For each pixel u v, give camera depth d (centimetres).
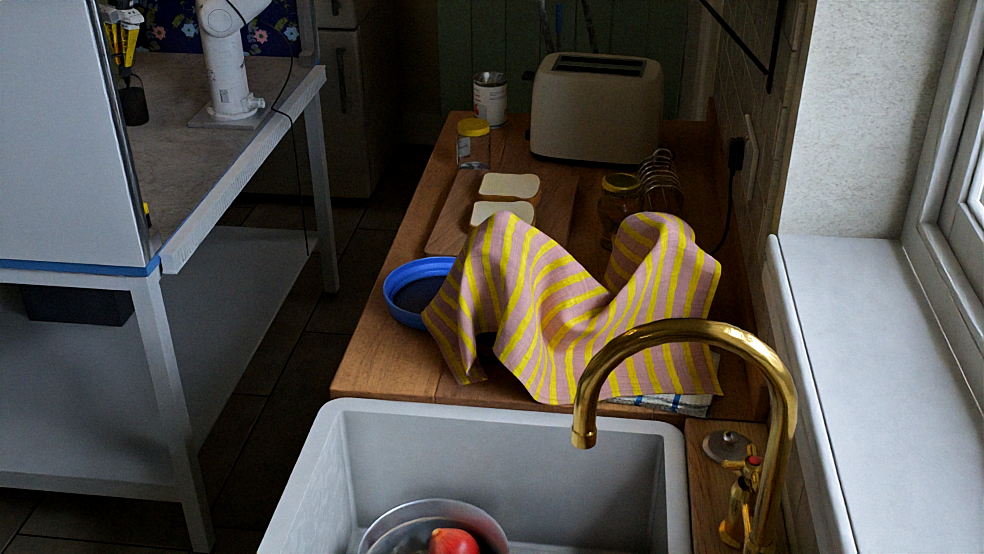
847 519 86.6
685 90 332.1
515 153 204.7
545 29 283.0
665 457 125.6
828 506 89.2
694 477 121.0
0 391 244.5
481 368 138.5
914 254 123.1
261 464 255.0
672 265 137.0
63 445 227.0
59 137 170.3
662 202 185.1
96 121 167.7
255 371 289.6
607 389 133.8
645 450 131.3
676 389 133.7
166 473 218.8
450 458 136.4
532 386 131.3
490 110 213.4
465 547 133.2
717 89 207.2
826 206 128.7
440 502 136.7
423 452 136.4
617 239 147.8
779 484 95.0
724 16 202.3
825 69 119.1
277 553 112.0
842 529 85.5
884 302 116.7
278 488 247.4
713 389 134.5
